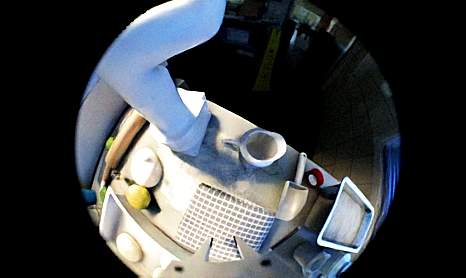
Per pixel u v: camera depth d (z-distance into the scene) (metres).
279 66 1.725
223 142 0.217
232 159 0.273
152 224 0.195
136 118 0.234
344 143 0.673
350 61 0.708
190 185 0.247
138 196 0.172
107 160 0.180
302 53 2.177
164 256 0.146
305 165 0.281
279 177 0.268
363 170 0.378
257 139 0.261
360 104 0.540
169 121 0.170
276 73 1.632
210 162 0.267
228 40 1.135
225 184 0.255
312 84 1.675
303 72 1.774
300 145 1.259
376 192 0.218
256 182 0.261
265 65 1.072
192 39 0.079
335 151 0.765
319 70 1.959
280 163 0.279
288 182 0.232
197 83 1.436
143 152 0.217
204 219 0.174
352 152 0.541
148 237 0.131
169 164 0.257
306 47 2.503
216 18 0.065
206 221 0.173
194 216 0.175
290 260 0.190
